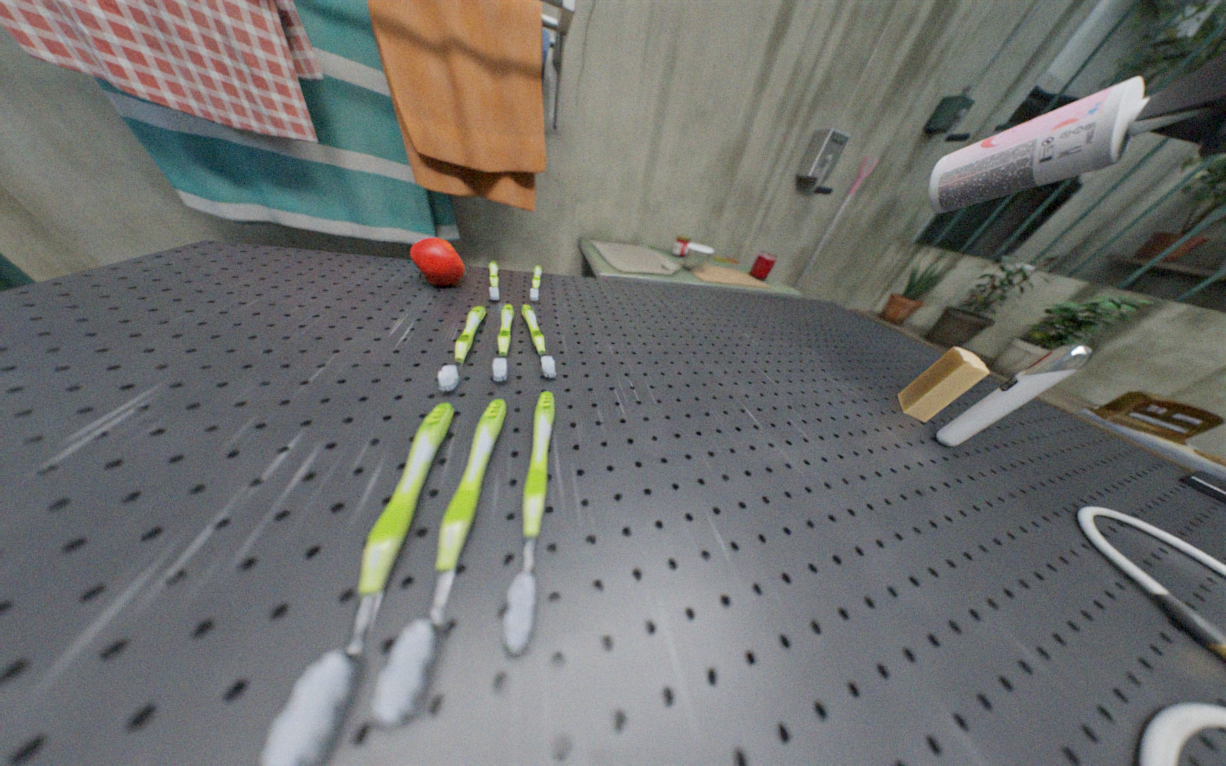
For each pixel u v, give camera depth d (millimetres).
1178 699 160
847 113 1040
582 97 820
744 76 889
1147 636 187
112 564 125
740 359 409
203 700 102
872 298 1623
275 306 302
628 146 927
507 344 304
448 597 137
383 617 127
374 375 247
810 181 1173
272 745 86
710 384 339
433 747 103
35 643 105
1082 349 239
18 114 602
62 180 672
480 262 1035
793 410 327
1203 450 824
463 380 263
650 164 977
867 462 276
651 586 157
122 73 472
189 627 114
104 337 226
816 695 133
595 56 774
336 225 766
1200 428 788
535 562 156
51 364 198
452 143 643
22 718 93
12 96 587
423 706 109
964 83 1082
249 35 484
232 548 137
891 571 190
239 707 102
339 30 572
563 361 320
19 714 93
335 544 145
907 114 1101
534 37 570
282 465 172
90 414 175
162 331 243
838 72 949
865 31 897
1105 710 150
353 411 213
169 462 163
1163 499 320
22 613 110
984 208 4929
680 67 835
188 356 226
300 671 111
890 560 196
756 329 524
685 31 789
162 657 107
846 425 322
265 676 108
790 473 245
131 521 138
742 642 144
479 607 136
